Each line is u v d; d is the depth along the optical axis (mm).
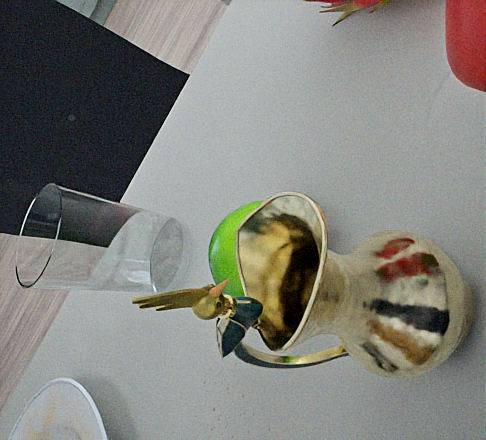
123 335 414
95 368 430
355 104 304
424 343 192
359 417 247
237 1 430
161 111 971
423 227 250
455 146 250
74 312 484
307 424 267
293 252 194
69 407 406
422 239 212
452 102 258
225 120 395
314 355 223
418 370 198
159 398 359
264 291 193
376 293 188
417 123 269
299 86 344
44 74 879
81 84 906
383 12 308
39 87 886
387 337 191
